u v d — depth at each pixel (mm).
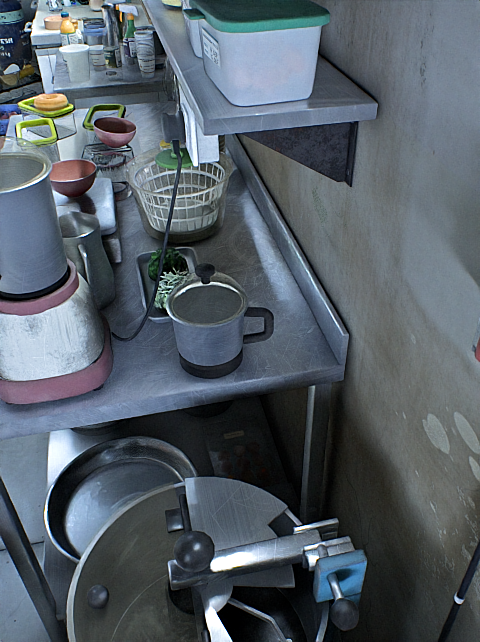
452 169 633
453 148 625
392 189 782
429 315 734
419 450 823
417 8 653
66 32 2639
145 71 2549
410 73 690
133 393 1014
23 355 934
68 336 939
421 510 847
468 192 610
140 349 1103
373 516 1057
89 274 1083
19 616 1571
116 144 1655
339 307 1067
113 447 1706
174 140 903
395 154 759
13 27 5136
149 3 1296
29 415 979
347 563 702
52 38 2958
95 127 1633
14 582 1645
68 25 2632
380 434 962
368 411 1001
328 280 1106
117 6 2685
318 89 821
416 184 716
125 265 1326
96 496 1629
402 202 760
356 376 1033
